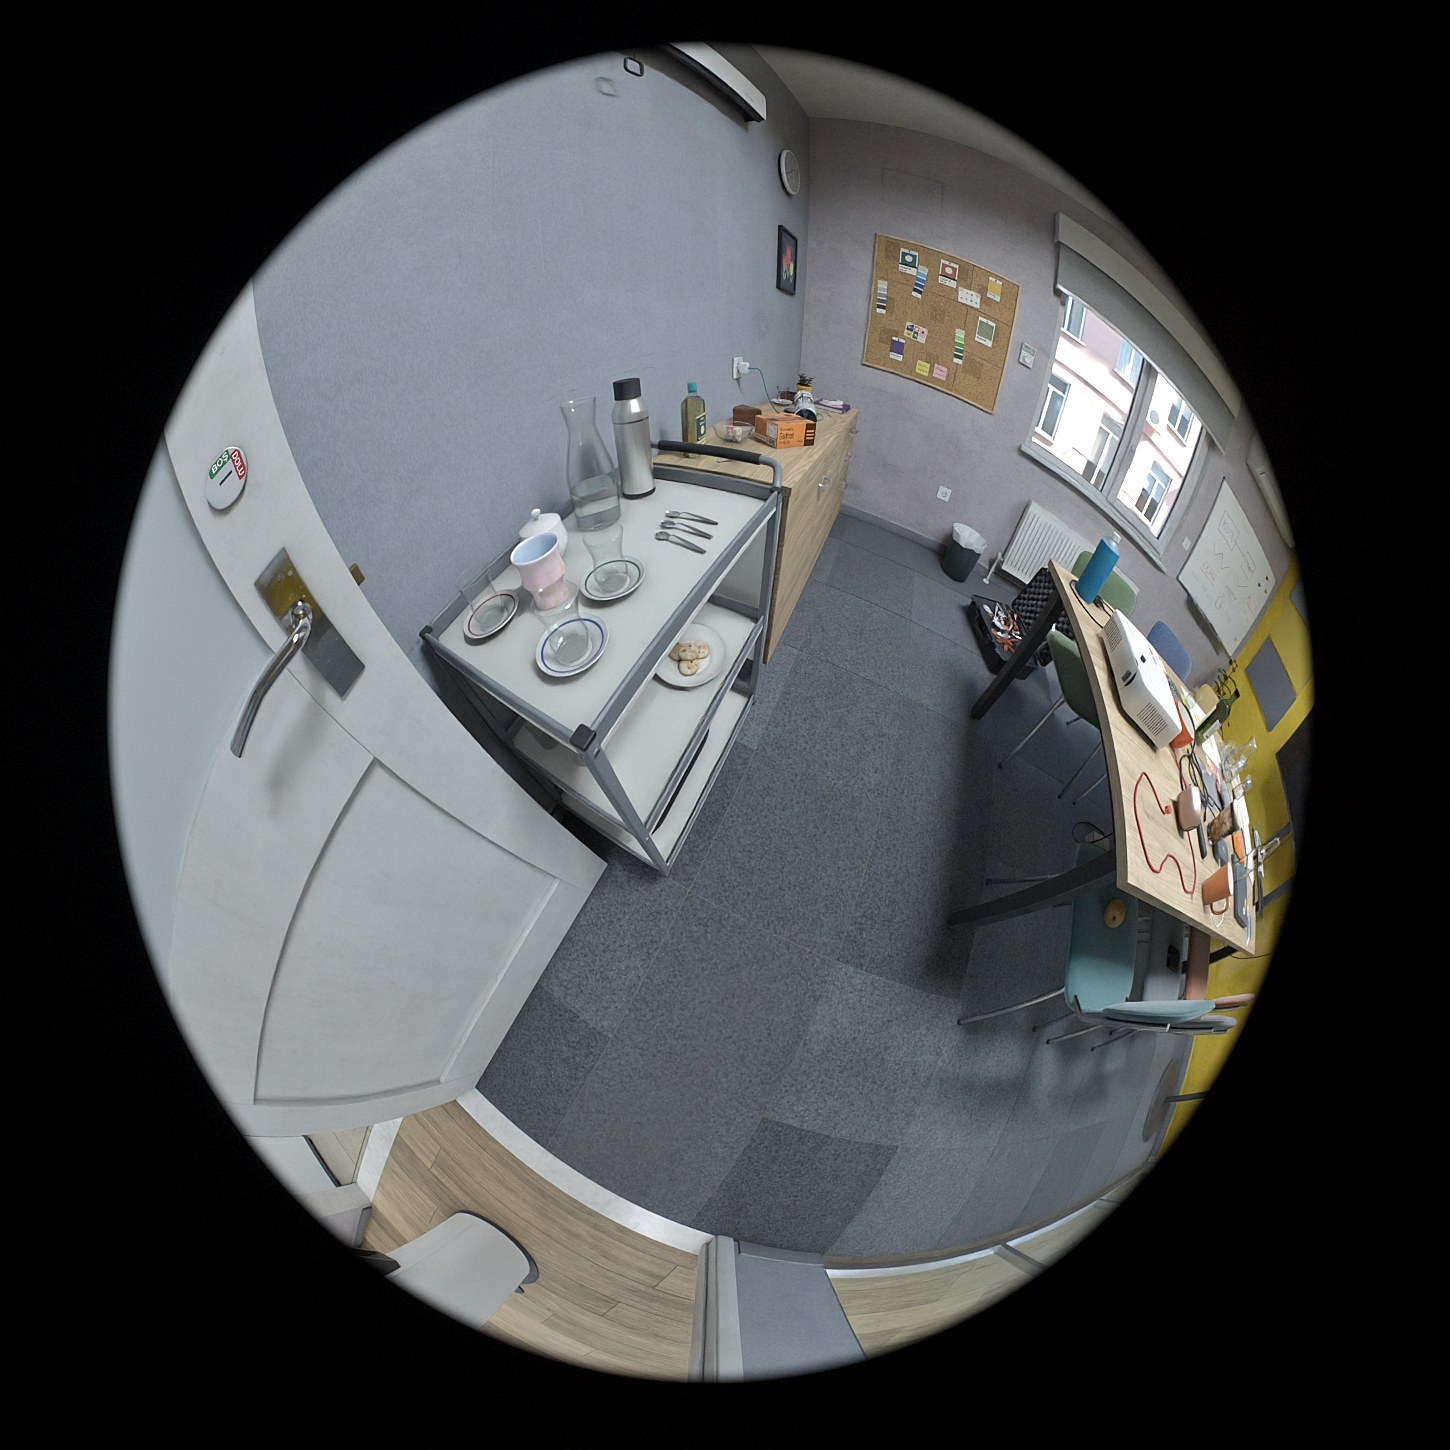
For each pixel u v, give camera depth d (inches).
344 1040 7.80
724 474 30.93
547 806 40.11
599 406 24.27
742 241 23.58
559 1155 19.57
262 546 3.59
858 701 52.77
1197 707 16.17
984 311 28.23
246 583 3.36
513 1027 28.65
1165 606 34.81
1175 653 21.48
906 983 31.33
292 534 4.64
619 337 21.32
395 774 12.47
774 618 42.71
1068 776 43.26
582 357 19.67
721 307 29.55
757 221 22.23
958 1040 25.77
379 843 11.97
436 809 15.54
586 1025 30.00
